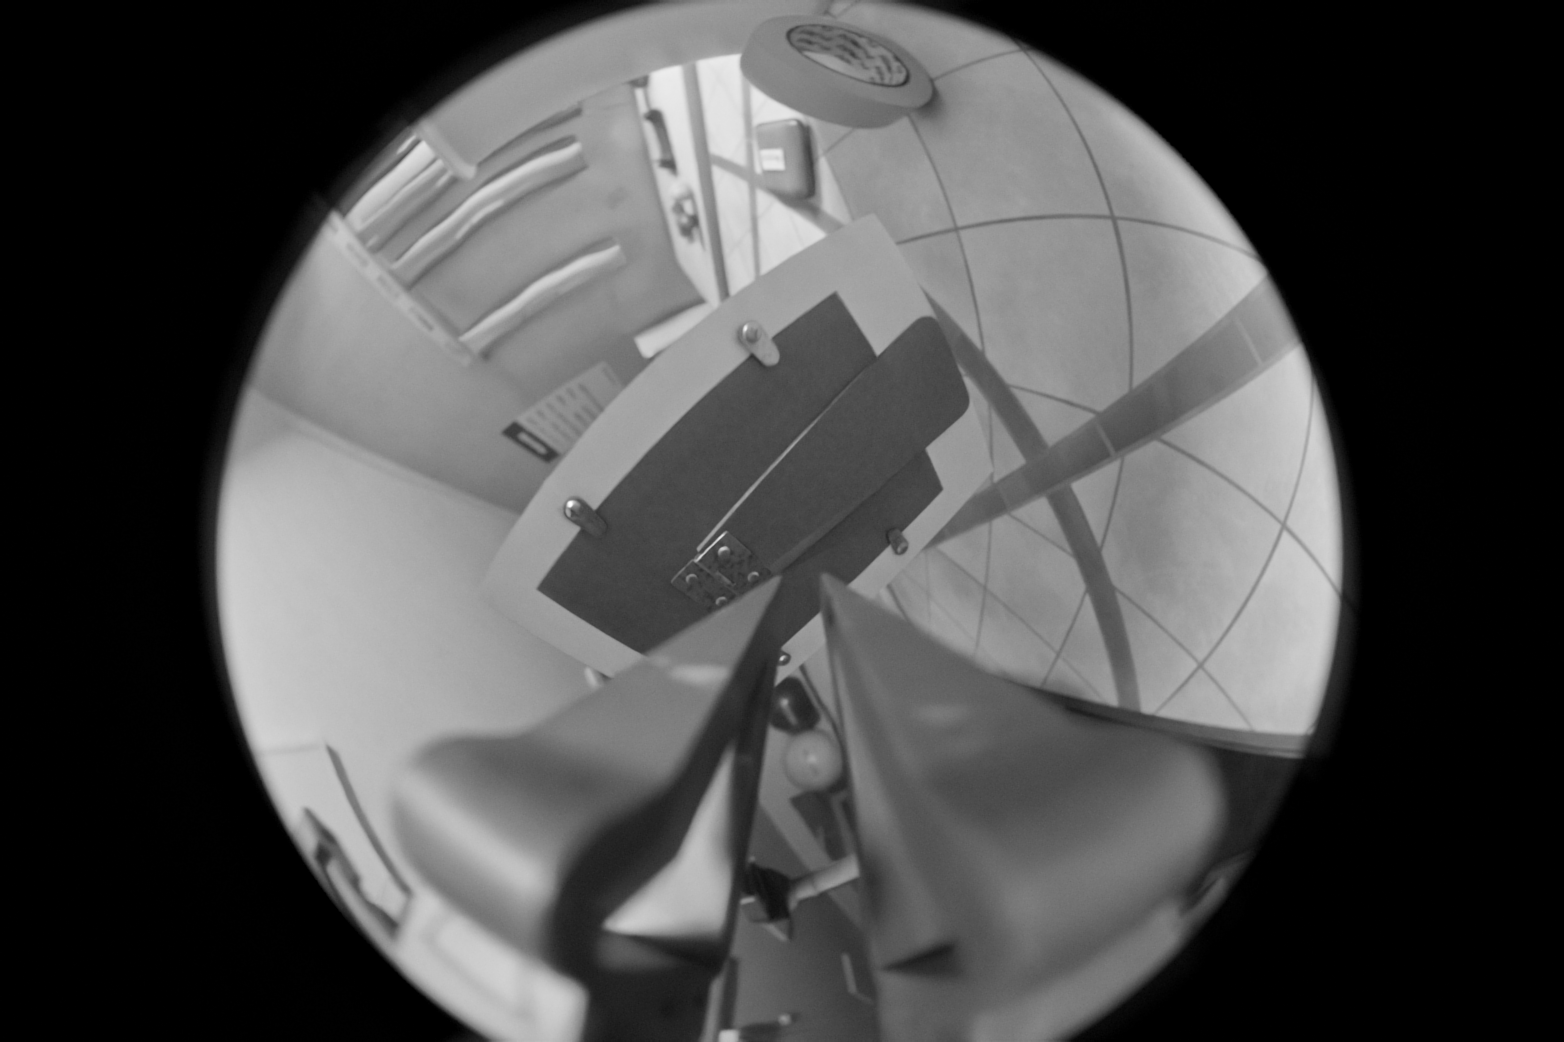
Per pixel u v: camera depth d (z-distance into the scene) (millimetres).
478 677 1010
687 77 142
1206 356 51
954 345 242
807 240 318
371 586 603
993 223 126
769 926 1569
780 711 2903
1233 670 70
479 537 1379
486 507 1502
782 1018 702
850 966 1758
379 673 526
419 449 880
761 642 57
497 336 715
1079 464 184
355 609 501
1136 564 159
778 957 1317
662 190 585
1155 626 149
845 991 1331
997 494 294
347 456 530
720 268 673
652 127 333
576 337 1019
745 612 59
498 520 1606
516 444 1312
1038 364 175
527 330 845
